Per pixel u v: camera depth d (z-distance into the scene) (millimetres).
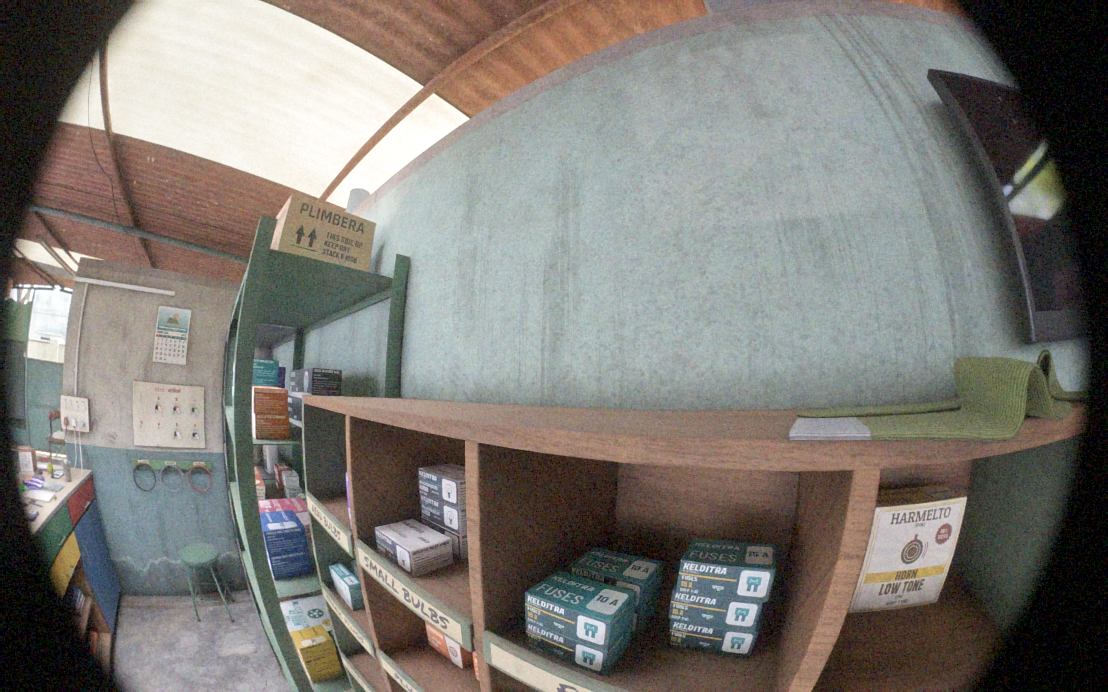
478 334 580
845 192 262
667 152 401
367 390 825
